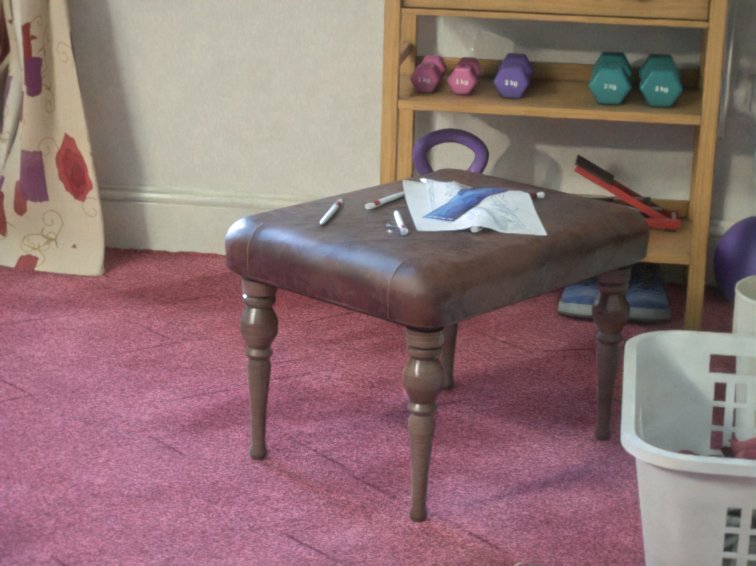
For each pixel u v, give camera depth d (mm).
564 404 3471
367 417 3378
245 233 3020
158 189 4362
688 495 2542
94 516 2924
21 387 3484
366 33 4200
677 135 4165
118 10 4268
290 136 4294
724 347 3026
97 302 4010
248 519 2928
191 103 4306
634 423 2628
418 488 2916
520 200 3151
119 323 3872
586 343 3825
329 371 3616
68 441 3227
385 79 3851
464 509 2988
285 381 3553
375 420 3364
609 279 3194
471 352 3750
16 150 4254
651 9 3750
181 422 3329
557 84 4080
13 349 3694
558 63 4112
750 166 4162
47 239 4269
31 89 4137
